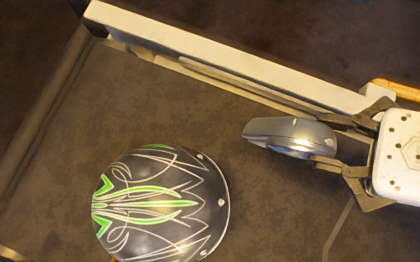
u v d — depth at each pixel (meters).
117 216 0.441
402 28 1.870
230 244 0.664
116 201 0.447
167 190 0.438
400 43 1.843
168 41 0.736
